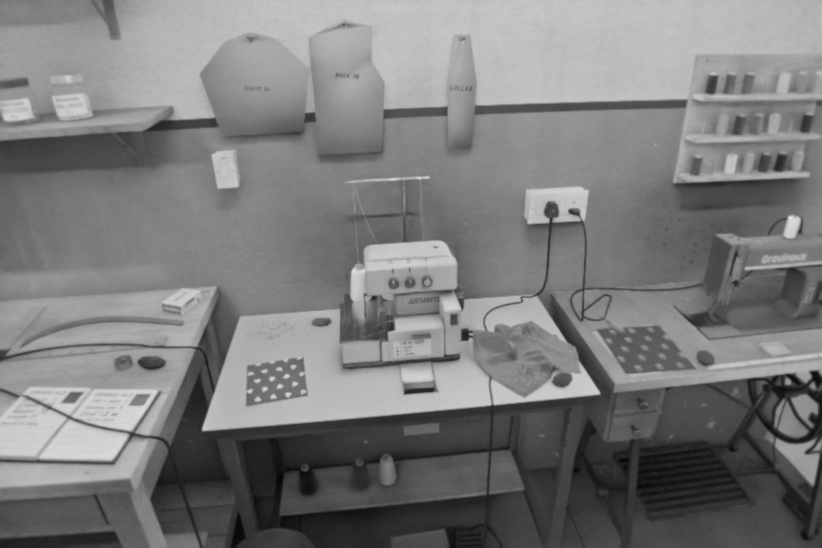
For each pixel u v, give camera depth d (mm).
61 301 1432
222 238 1440
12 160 1287
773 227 1621
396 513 1806
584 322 1466
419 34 1271
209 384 1562
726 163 1468
